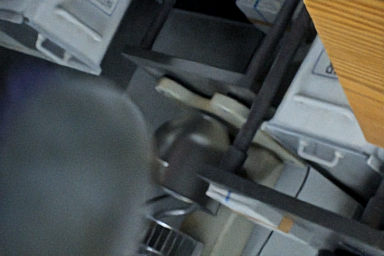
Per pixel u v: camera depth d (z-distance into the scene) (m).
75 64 2.634
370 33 0.876
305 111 1.990
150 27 2.727
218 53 3.367
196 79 2.528
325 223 1.807
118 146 0.061
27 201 0.057
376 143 1.335
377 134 1.276
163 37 3.622
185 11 3.597
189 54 3.472
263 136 2.576
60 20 2.408
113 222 0.060
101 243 0.059
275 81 2.120
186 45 3.507
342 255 2.040
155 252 2.523
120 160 0.061
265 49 2.367
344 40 0.937
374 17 0.828
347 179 2.216
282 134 2.054
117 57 3.545
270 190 1.936
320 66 2.021
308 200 2.800
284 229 2.010
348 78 1.069
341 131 1.901
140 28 3.591
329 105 1.898
